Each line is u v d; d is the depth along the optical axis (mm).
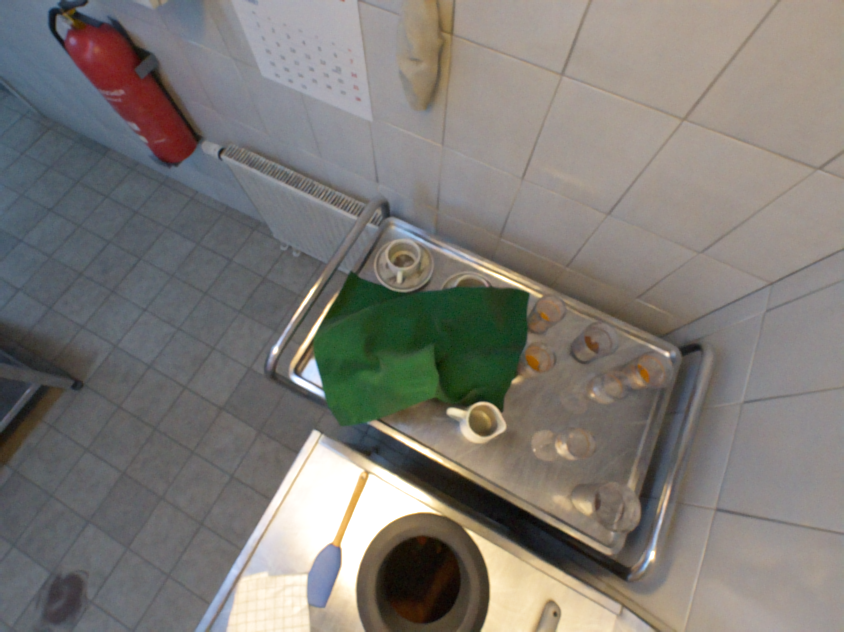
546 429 835
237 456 1639
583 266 1039
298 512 773
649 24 520
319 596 719
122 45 1083
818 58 469
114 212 2029
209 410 1701
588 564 942
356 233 878
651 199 755
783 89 511
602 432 833
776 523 541
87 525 1556
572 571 997
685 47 523
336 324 836
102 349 1789
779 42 474
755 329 772
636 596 734
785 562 504
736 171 632
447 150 908
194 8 904
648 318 1102
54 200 2052
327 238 1490
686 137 623
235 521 1559
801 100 512
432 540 1458
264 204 1499
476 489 1598
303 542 756
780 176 606
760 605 509
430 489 1385
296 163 1303
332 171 1236
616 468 809
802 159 571
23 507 1576
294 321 806
